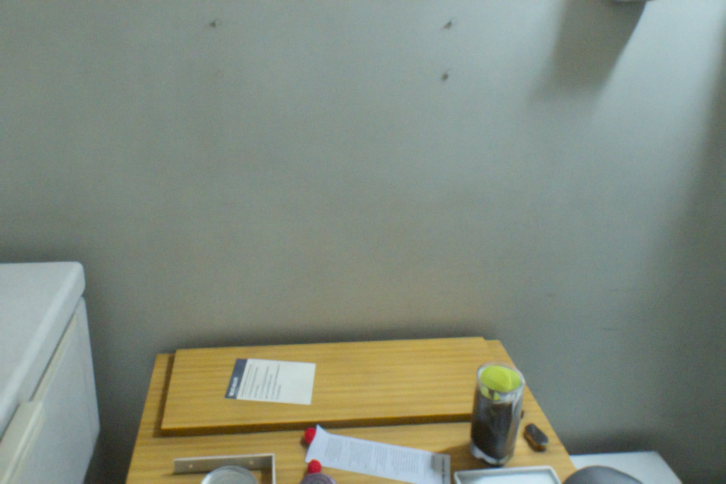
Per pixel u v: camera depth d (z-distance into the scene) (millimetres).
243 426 994
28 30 1002
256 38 1032
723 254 1228
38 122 1049
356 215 1144
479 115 1102
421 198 1143
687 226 1202
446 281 1201
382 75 1067
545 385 1294
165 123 1065
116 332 1182
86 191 1092
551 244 1193
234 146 1087
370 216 1147
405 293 1202
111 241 1124
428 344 1190
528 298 1226
